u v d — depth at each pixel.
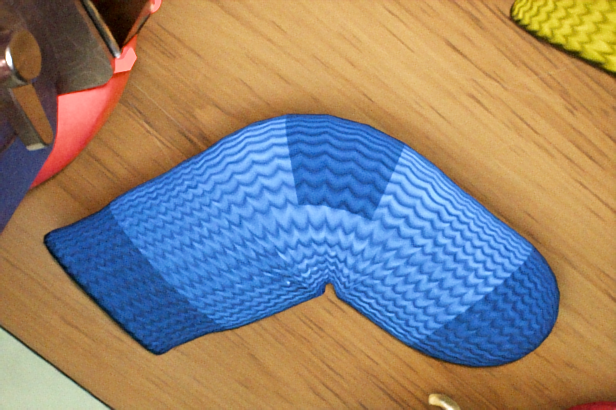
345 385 0.512
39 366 0.561
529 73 0.412
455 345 0.470
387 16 0.411
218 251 0.463
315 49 0.424
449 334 0.467
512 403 0.498
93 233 0.479
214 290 0.476
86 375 0.541
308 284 0.464
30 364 0.558
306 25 0.419
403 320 0.469
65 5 0.382
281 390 0.521
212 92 0.443
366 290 0.464
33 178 0.400
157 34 0.433
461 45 0.412
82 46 0.389
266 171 0.441
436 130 0.433
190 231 0.462
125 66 0.394
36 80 0.383
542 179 0.435
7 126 0.374
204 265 0.469
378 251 0.451
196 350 0.518
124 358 0.530
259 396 0.526
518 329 0.457
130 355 0.528
